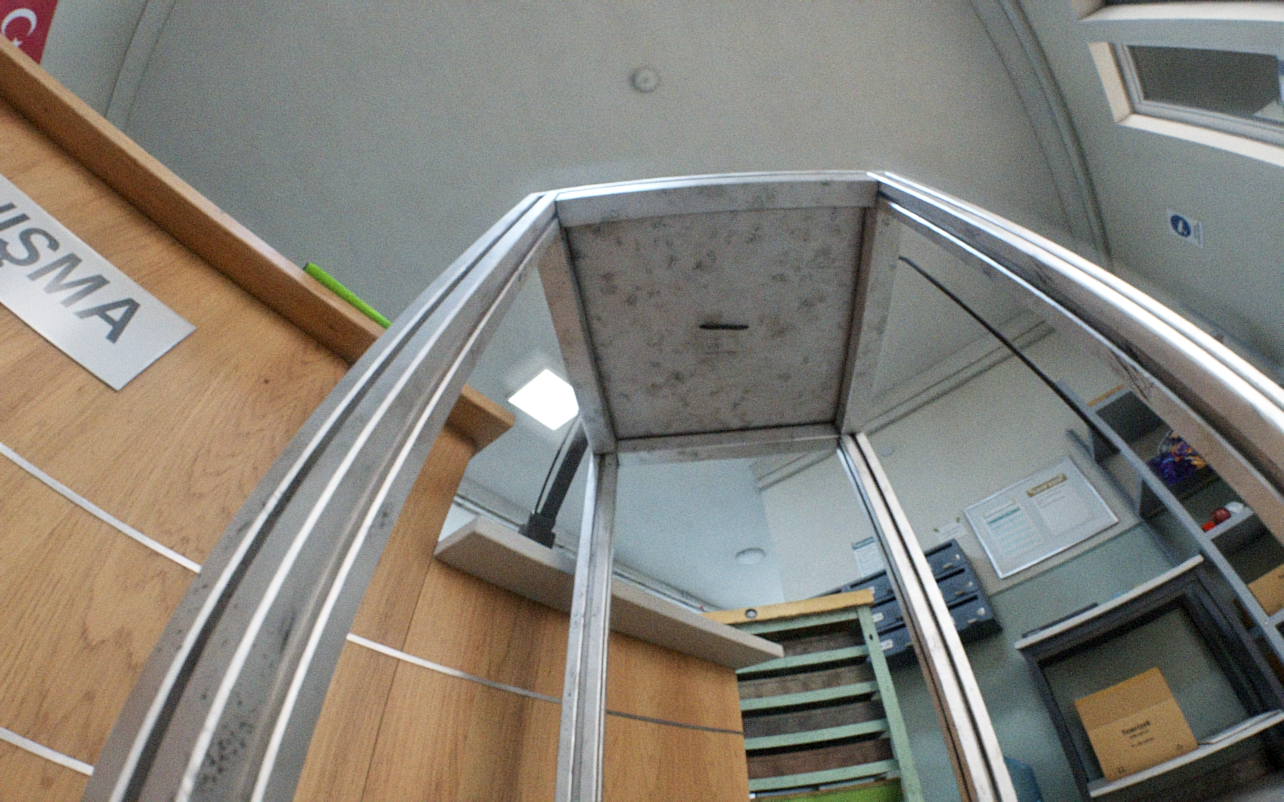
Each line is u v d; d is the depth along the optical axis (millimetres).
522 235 370
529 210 470
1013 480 2072
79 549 261
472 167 1924
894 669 1898
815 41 1577
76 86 1030
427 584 561
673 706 742
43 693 178
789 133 1868
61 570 239
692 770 671
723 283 600
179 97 1429
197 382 443
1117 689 1027
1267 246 945
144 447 358
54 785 145
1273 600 810
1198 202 1159
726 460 3324
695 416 758
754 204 492
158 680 79
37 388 276
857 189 478
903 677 1844
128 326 385
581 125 1829
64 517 261
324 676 116
